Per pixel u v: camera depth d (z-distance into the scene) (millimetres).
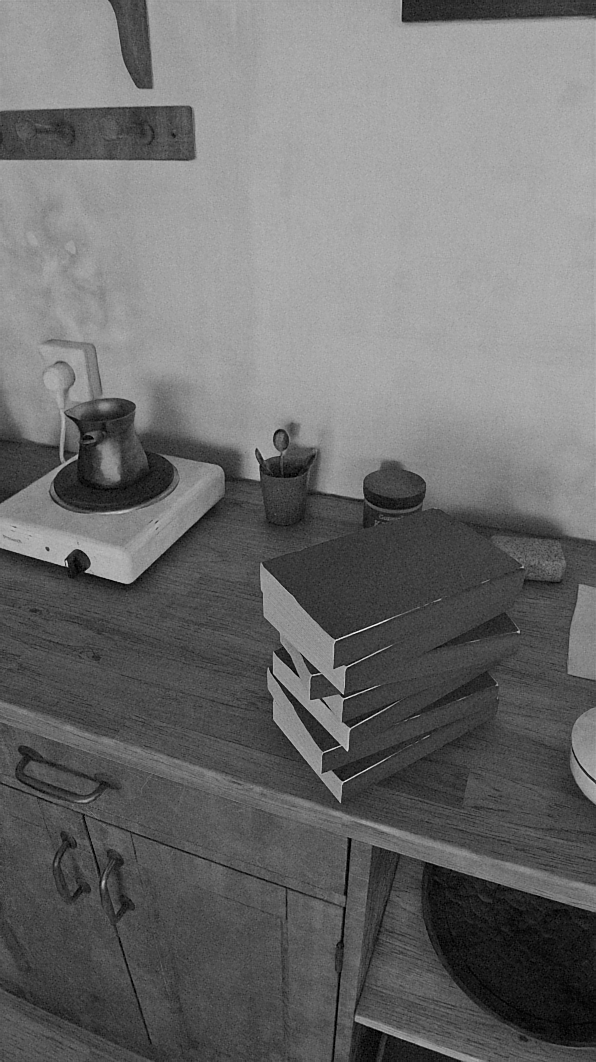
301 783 588
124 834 744
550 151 709
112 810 726
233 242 880
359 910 660
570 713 653
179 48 782
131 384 1044
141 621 770
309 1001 799
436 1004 792
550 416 851
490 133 720
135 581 833
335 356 910
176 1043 1037
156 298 957
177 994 948
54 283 1002
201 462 968
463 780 590
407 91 727
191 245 901
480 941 851
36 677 695
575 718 647
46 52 835
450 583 524
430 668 547
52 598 805
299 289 881
